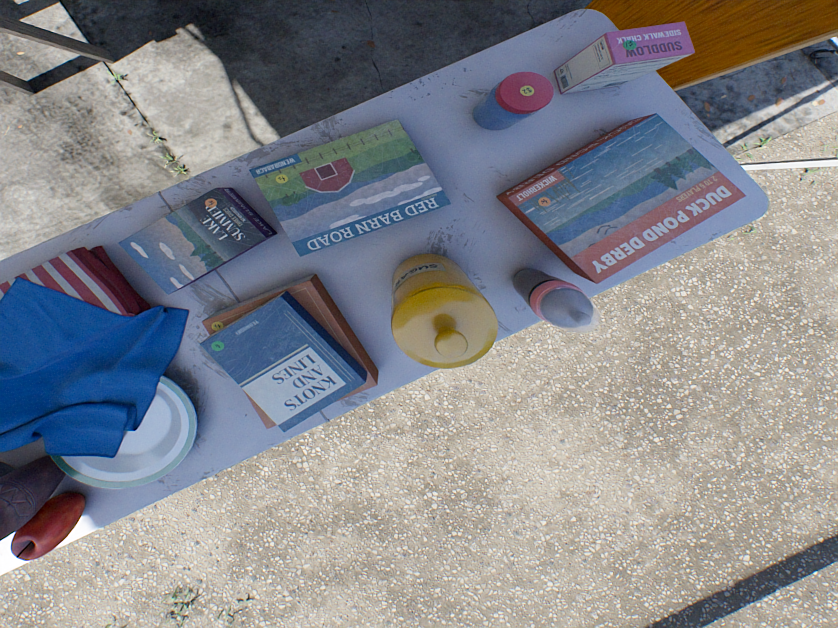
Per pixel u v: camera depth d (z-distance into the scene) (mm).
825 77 1276
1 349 434
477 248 493
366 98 1268
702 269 1216
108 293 442
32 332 433
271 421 439
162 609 1120
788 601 1123
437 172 503
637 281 1213
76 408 452
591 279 438
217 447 469
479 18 1296
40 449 469
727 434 1168
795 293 1208
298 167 453
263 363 422
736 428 1170
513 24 1294
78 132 1256
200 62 1280
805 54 1288
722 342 1194
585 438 1167
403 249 493
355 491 1151
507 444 1165
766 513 1146
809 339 1195
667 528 1142
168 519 1143
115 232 495
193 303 486
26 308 435
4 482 411
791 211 1234
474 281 489
